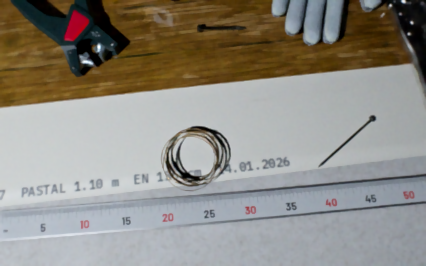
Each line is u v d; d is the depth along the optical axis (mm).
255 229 354
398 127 389
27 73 400
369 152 380
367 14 431
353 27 425
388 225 357
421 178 371
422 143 384
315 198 363
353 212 360
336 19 396
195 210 357
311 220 357
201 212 357
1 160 371
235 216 356
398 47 418
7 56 406
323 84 404
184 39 416
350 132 387
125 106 392
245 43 416
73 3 430
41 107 390
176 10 429
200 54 410
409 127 390
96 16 424
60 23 394
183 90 399
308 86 403
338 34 394
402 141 385
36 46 411
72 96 392
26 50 409
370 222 357
